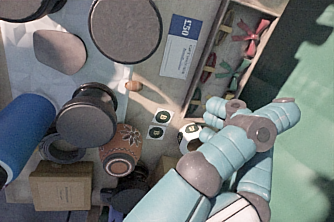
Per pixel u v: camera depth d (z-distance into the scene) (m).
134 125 0.526
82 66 0.402
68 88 0.442
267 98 0.597
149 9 0.275
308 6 0.534
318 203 0.415
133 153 0.440
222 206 0.080
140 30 0.289
